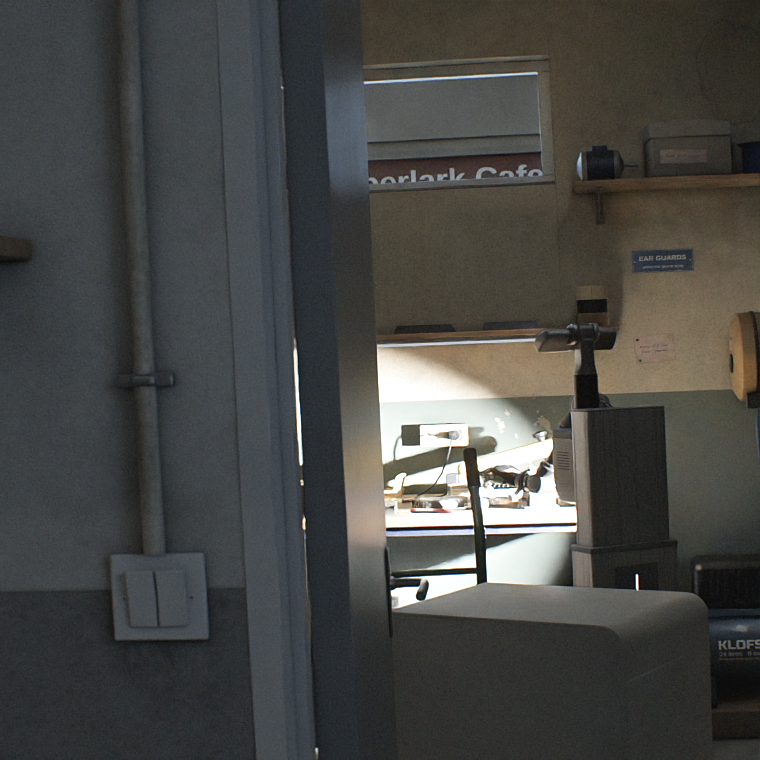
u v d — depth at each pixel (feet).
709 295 17.803
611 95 17.846
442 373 18.170
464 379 18.145
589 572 13.582
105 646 4.818
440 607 10.038
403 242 18.168
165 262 4.755
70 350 4.797
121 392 4.784
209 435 4.758
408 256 18.167
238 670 4.774
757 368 16.606
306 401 5.137
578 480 13.743
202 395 4.756
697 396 17.857
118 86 4.752
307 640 4.958
